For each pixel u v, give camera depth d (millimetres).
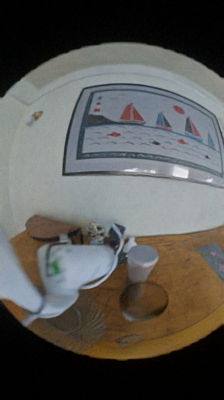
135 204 543
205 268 222
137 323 86
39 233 371
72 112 384
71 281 79
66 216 567
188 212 549
